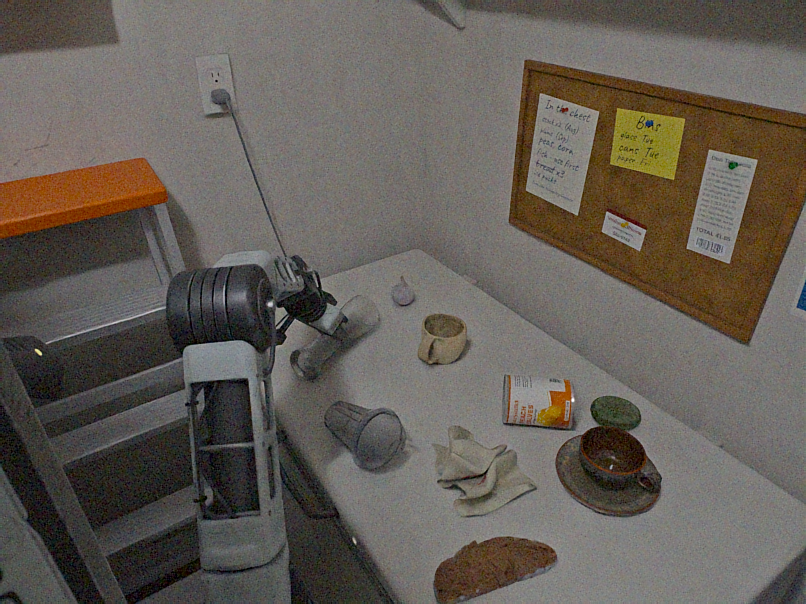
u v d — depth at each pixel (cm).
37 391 63.2
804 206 80.8
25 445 25.9
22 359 62.1
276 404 106.8
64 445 114.3
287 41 122.9
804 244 82.3
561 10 105.1
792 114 77.3
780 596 90.1
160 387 143.4
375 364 116.3
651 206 100.6
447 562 77.4
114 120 111.3
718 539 81.5
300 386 110.9
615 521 84.3
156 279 130.3
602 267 113.4
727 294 93.6
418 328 126.9
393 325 128.0
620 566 78.3
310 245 149.4
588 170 109.8
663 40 90.7
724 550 80.1
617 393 107.9
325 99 133.7
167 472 156.4
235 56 118.4
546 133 115.8
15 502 20.1
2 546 18.7
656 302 106.9
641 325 111.5
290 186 138.6
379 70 138.1
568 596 74.8
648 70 94.3
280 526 63.3
